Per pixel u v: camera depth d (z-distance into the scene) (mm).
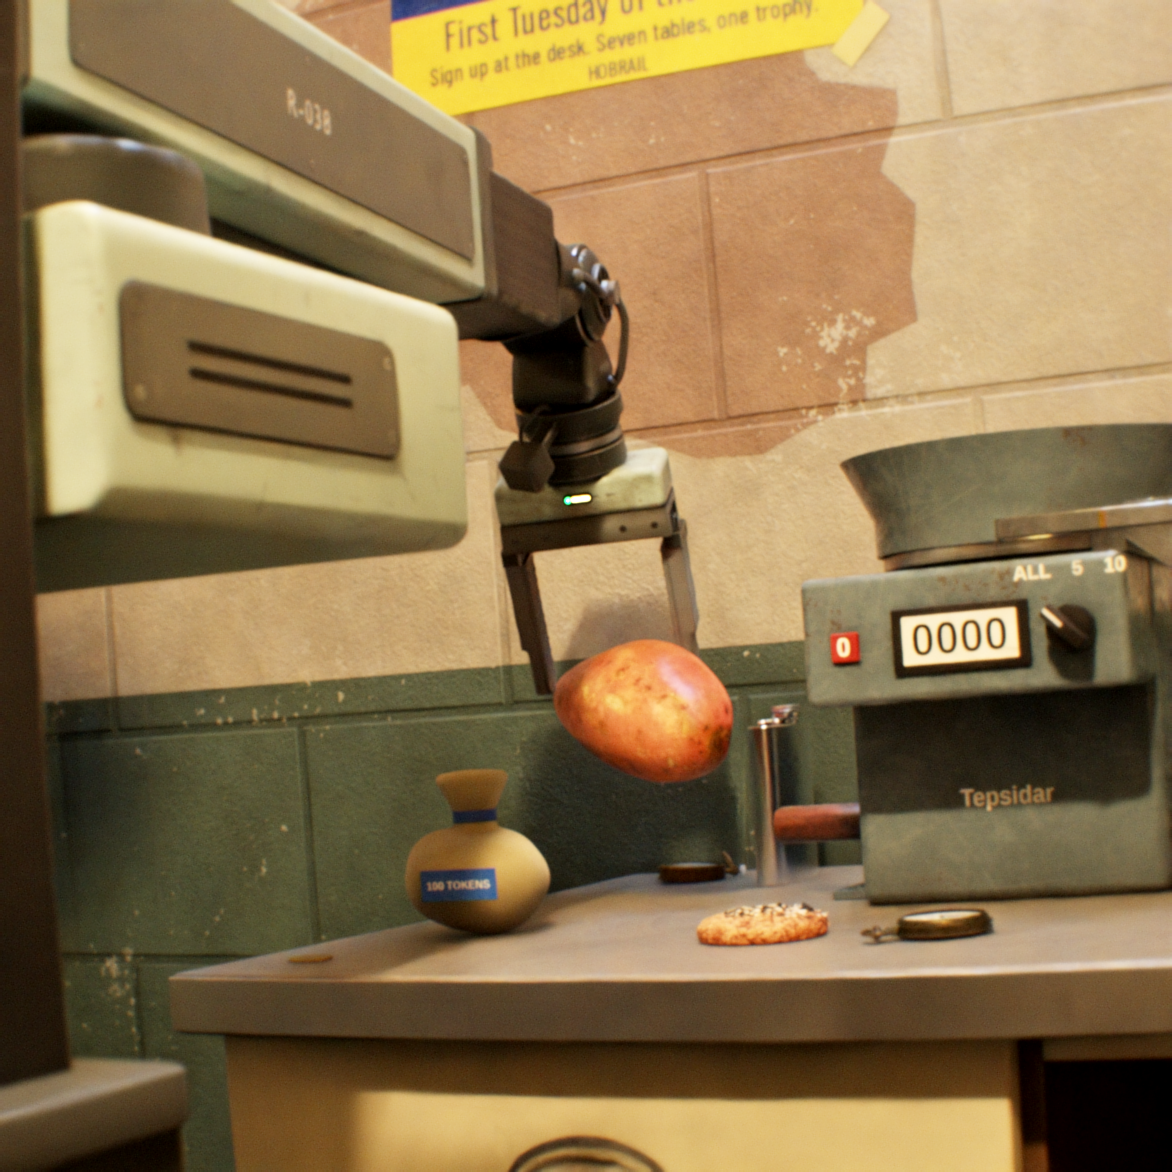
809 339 1622
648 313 1685
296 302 687
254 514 657
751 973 1008
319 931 1821
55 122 731
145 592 1913
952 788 1251
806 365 1623
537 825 1725
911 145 1585
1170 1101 1232
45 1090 527
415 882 1270
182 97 794
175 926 1893
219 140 825
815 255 1620
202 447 630
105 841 1932
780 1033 996
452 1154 1108
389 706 1791
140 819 1913
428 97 1782
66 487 590
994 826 1238
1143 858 1196
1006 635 1163
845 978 981
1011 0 1548
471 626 1755
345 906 1809
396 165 1004
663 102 1681
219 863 1871
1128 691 1202
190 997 1156
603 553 1701
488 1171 1098
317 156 915
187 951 1887
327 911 1817
